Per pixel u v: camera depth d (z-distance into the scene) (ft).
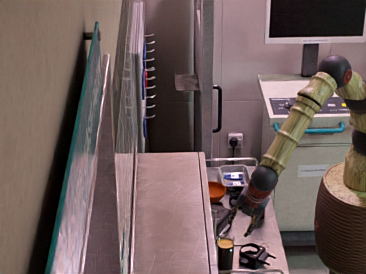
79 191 2.238
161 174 7.166
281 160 7.628
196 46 12.681
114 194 4.373
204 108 10.857
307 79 13.234
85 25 3.075
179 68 13.781
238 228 9.734
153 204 6.723
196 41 12.645
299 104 7.718
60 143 2.264
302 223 13.329
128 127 6.235
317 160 12.721
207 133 11.052
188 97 14.065
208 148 11.173
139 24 8.764
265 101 12.489
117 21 5.311
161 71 13.800
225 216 9.549
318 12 12.465
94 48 2.827
